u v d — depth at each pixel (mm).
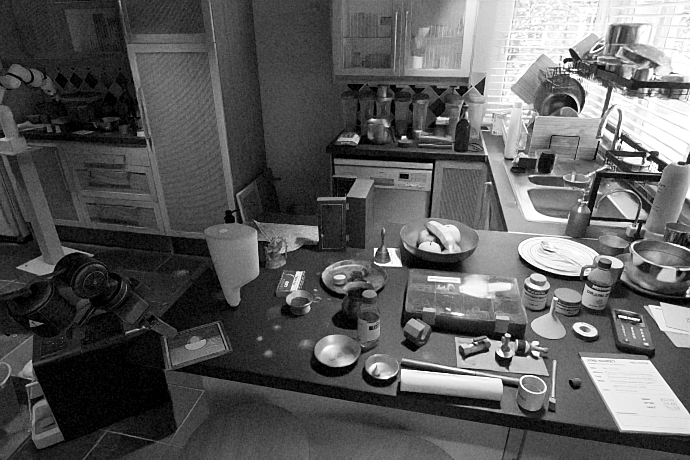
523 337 1042
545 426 833
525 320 1028
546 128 2283
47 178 3231
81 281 701
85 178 3152
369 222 1501
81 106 3125
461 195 2582
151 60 2644
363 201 1378
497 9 2751
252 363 974
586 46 2017
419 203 2659
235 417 1151
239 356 995
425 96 2713
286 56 3045
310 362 975
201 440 1087
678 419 810
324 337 1015
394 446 1067
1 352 2337
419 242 1414
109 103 3510
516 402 865
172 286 2916
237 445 1077
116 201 3173
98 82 3450
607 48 1726
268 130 3317
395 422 1230
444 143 2540
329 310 1149
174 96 2713
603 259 1082
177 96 2710
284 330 1077
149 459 1756
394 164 2579
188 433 1869
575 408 849
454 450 1228
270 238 1506
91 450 1796
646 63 1469
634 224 1491
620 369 930
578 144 2276
